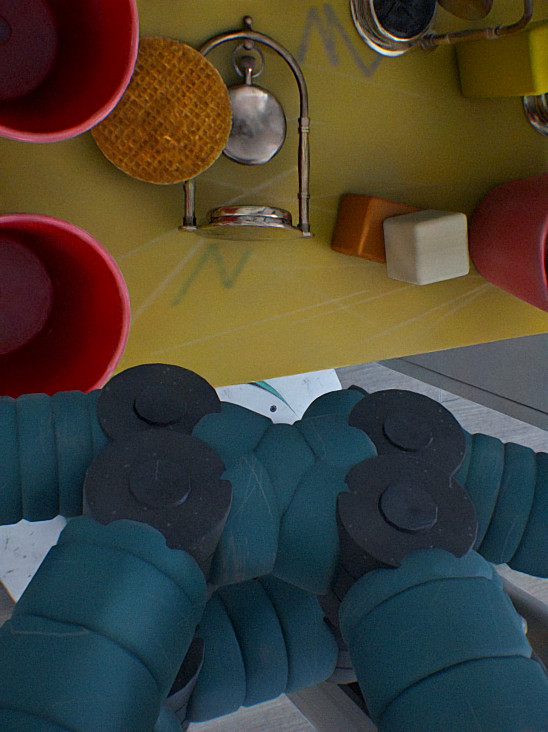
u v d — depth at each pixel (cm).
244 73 61.1
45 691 9.8
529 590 159.7
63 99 52.8
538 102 71.5
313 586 12.4
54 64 56.0
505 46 63.8
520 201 66.6
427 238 61.2
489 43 65.0
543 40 62.0
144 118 58.4
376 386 138.2
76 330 56.0
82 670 10.0
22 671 10.0
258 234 61.2
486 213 70.1
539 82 62.6
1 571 114.6
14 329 58.2
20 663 10.0
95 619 10.4
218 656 14.5
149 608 10.7
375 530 11.8
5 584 115.2
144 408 12.6
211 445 12.4
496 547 12.9
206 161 59.3
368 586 11.6
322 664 15.2
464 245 62.6
